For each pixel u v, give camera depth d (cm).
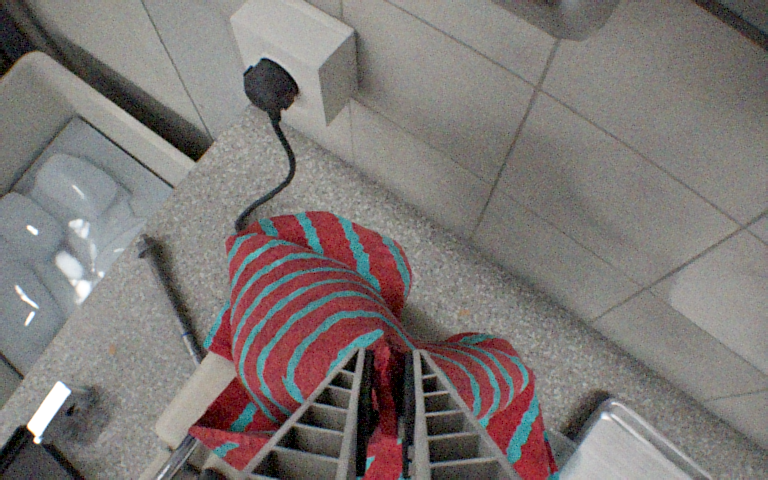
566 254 51.4
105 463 57.3
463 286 62.8
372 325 17.3
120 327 61.6
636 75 29.2
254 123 68.5
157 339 61.2
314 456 9.8
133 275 63.3
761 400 48.7
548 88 34.8
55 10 95.9
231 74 69.5
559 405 59.0
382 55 43.5
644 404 58.9
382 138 55.7
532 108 37.5
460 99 42.0
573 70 32.1
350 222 38.5
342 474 9.3
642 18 25.8
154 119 118.0
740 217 32.3
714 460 56.9
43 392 59.4
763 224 31.3
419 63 41.4
